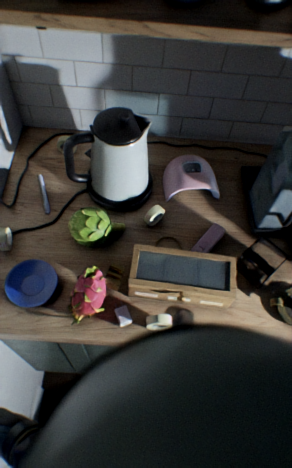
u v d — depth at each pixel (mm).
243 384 90
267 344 109
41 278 840
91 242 845
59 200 960
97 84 955
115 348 147
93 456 85
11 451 508
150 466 76
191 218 955
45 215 934
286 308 830
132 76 929
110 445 85
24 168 1007
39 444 110
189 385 92
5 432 523
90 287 753
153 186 1001
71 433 96
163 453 78
